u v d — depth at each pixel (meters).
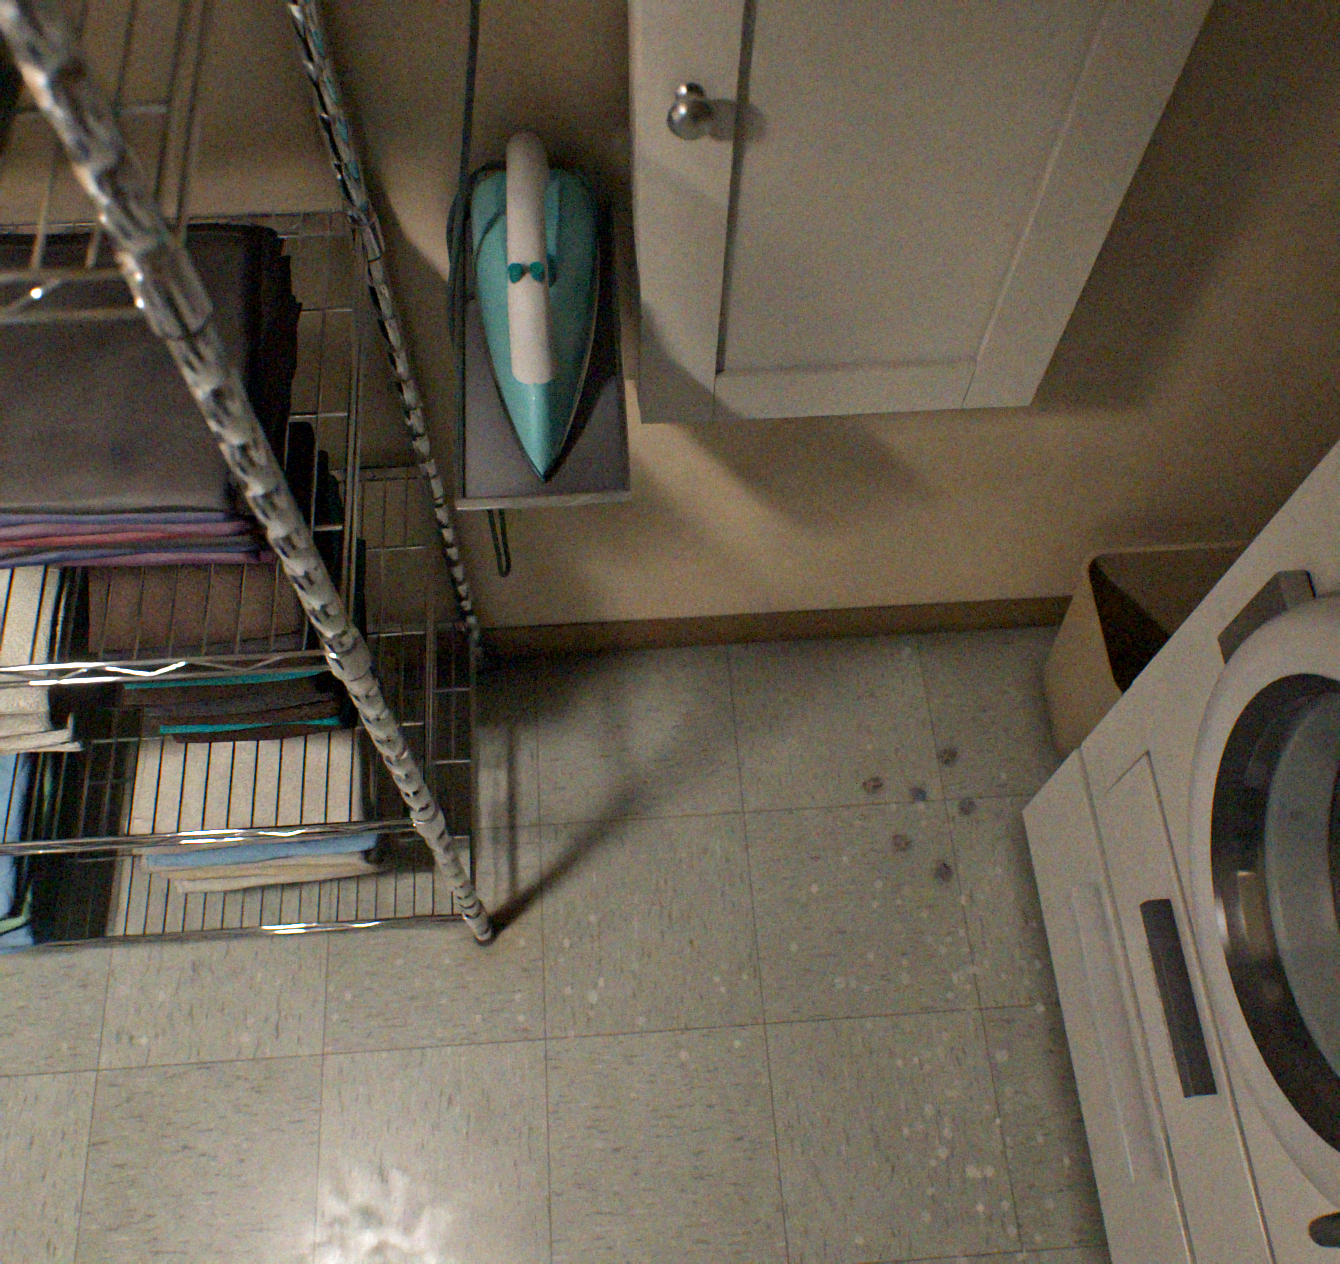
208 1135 1.714
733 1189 1.694
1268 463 1.667
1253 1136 1.243
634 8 0.878
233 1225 1.667
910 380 1.224
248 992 1.797
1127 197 1.216
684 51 0.871
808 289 1.109
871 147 0.970
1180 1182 1.421
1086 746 1.632
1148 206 1.229
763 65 0.896
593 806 1.922
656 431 1.507
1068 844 1.700
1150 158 1.173
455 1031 1.777
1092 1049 1.653
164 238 0.576
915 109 0.940
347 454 1.029
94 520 0.914
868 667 2.029
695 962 1.823
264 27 0.988
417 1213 1.676
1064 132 0.960
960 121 0.953
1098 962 1.561
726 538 1.745
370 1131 1.719
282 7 0.973
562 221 1.077
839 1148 1.717
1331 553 1.054
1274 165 1.192
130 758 1.946
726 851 1.895
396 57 1.020
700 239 1.034
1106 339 1.409
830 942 1.838
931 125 0.954
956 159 0.986
